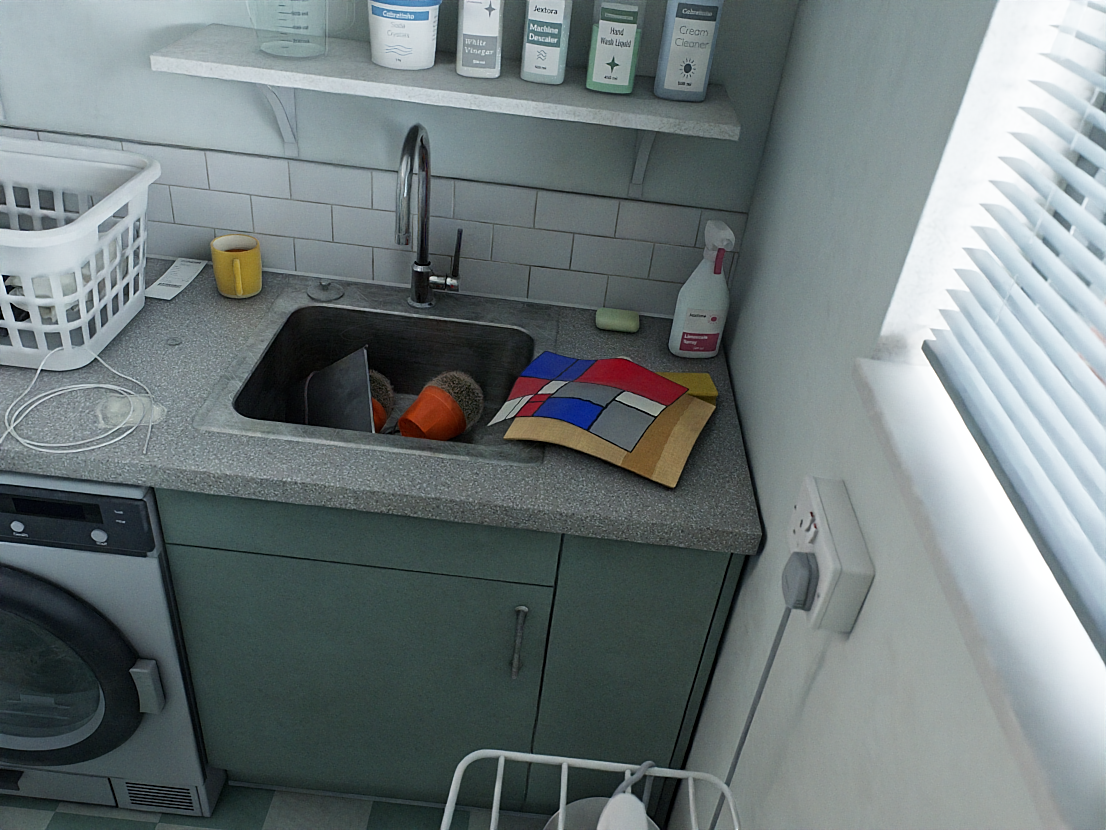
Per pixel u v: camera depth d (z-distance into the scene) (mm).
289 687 1519
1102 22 723
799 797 973
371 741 1593
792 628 1067
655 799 1647
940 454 773
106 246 1347
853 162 1039
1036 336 678
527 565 1329
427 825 1775
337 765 1639
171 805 1705
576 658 1440
